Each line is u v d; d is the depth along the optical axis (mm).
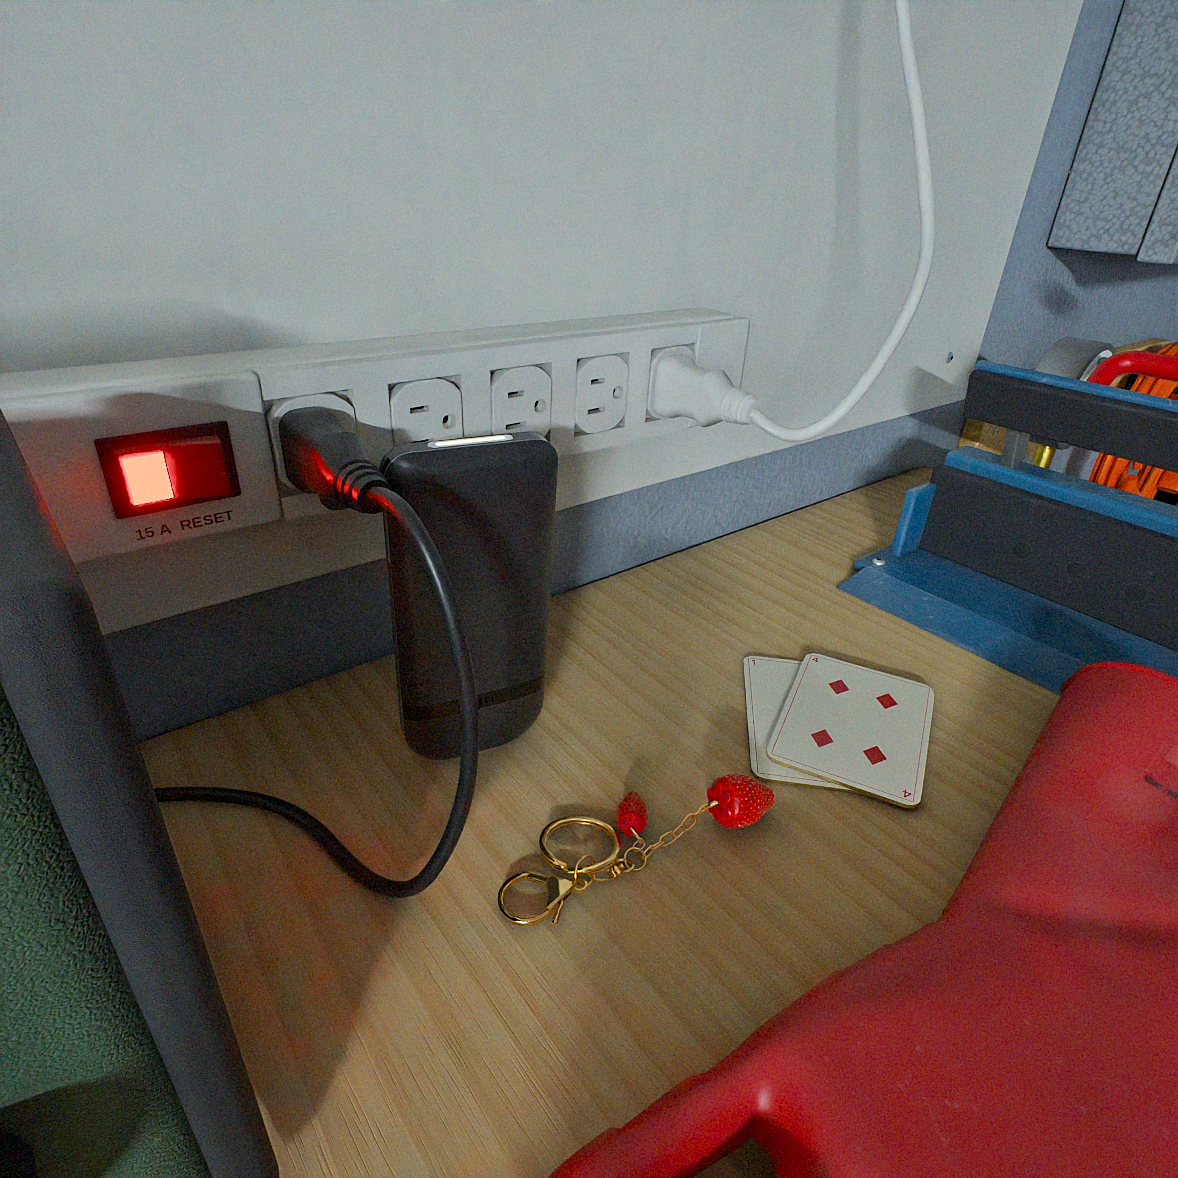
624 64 303
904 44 284
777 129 369
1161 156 558
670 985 225
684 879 259
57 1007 116
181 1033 131
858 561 469
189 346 247
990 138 487
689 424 365
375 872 256
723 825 277
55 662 93
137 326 236
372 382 255
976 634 404
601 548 441
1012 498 433
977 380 417
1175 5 530
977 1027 187
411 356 260
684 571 460
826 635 402
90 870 109
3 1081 115
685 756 314
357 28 240
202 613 306
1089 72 565
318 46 235
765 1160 186
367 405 257
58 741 97
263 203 243
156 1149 144
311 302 265
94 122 209
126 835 109
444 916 242
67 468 209
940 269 514
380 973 224
